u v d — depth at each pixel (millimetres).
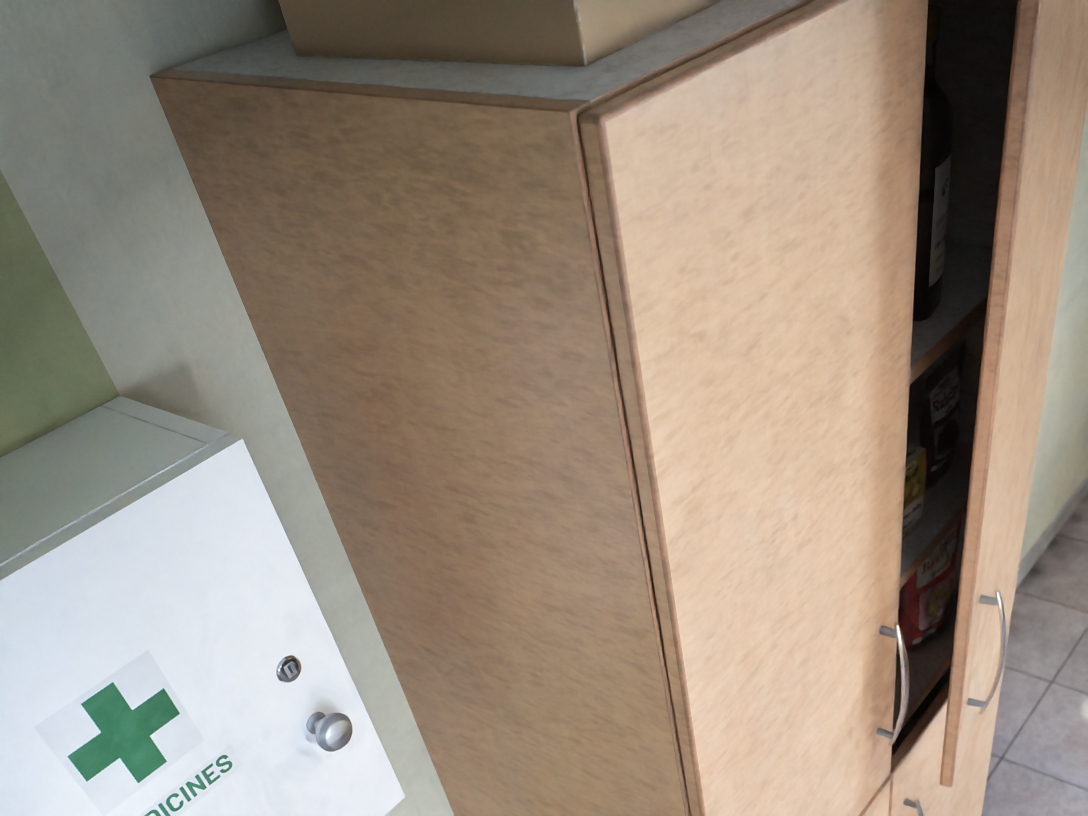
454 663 1052
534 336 684
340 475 944
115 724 731
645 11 649
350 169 683
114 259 766
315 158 696
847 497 970
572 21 607
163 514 705
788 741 1063
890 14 742
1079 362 2840
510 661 982
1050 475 3005
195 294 823
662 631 814
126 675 724
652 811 1009
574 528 792
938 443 1329
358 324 785
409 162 649
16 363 738
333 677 878
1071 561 3157
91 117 722
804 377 826
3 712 665
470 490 840
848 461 945
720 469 773
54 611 668
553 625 897
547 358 690
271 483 939
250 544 768
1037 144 868
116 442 747
